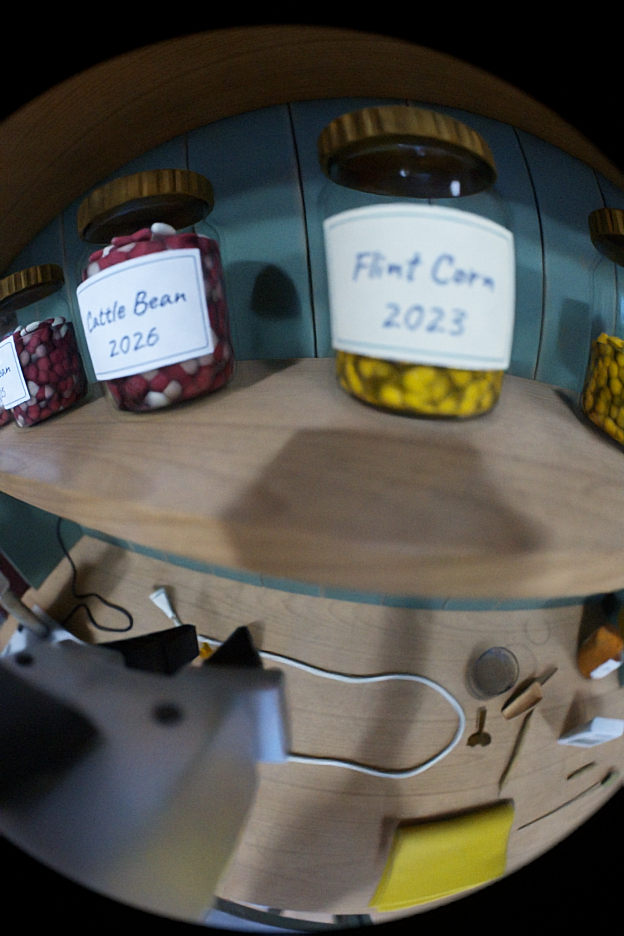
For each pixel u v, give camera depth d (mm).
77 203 143
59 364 155
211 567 436
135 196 65
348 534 58
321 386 142
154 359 106
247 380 165
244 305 197
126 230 112
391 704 255
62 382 161
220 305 121
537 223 83
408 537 55
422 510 61
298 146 103
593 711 113
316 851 98
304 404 121
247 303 195
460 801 115
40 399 151
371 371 92
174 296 96
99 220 89
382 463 78
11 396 136
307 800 164
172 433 110
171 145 106
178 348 108
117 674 52
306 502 68
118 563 483
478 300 59
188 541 73
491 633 298
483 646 286
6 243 135
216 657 88
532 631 275
